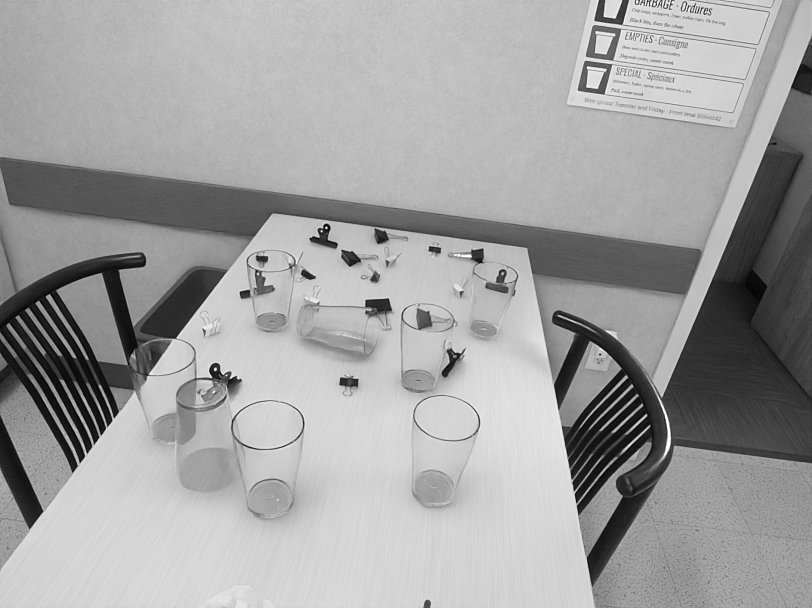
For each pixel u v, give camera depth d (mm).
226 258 1729
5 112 1553
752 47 1332
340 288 1309
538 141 1486
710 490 1905
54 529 720
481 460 906
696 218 1554
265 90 1474
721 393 2376
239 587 627
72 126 1560
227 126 1528
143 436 870
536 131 1474
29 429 1804
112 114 1535
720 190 1511
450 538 777
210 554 718
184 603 661
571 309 1724
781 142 3083
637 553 1663
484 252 1554
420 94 1450
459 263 1481
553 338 1780
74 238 1734
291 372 1038
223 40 1421
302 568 716
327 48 1412
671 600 1544
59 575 670
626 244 1592
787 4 1285
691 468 1984
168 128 1543
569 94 1419
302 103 1484
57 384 1078
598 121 1449
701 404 2299
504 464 904
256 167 1579
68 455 1097
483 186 1557
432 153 1523
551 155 1501
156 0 1385
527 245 1617
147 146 1572
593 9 1321
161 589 672
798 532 1788
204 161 1582
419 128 1493
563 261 1632
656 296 1681
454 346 1164
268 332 1134
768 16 1297
